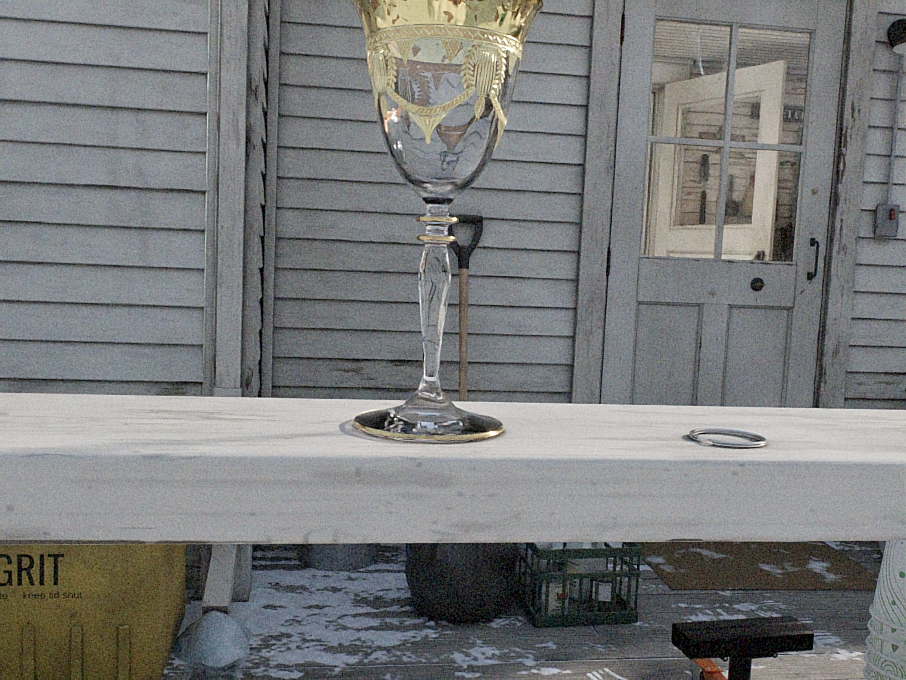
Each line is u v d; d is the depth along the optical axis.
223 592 2.257
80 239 2.336
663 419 0.461
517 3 0.367
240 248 2.336
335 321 3.099
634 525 0.368
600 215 3.174
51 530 0.334
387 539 0.354
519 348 3.208
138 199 2.348
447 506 0.356
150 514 0.339
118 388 2.393
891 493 0.384
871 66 3.265
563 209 3.178
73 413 0.408
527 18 0.379
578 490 0.363
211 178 2.362
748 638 1.818
